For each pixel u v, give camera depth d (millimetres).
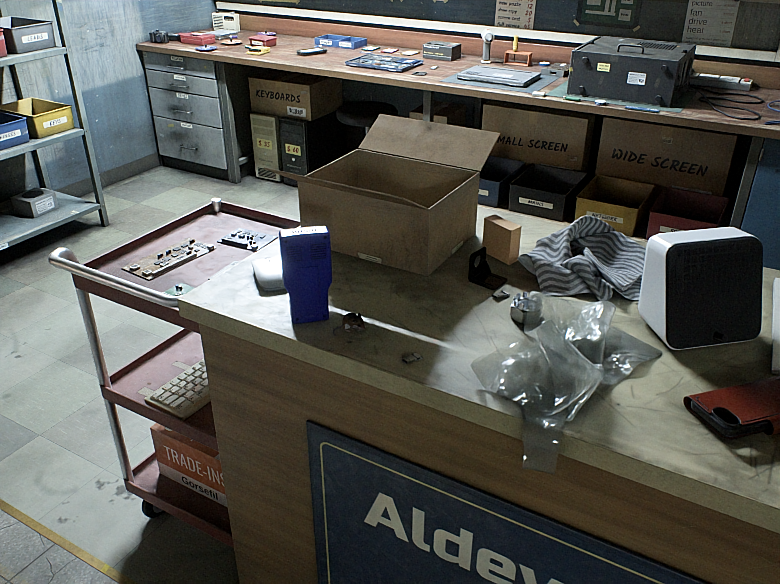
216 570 1808
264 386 1217
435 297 1191
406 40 3945
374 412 1101
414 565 1204
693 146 3244
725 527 863
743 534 855
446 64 3592
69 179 3938
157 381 1746
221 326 1157
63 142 3848
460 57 3744
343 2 4070
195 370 1753
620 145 3412
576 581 1022
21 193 3491
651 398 953
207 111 4054
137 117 4237
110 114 4065
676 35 3265
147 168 4401
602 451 872
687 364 1022
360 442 1142
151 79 4175
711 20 3164
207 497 1824
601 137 3442
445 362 1027
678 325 1038
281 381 1187
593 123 3543
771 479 822
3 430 2278
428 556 1173
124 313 2910
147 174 4342
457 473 1064
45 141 3247
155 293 1328
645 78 2862
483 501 1049
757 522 803
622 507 931
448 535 1124
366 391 1090
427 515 1129
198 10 4440
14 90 3536
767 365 1020
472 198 1349
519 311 1112
